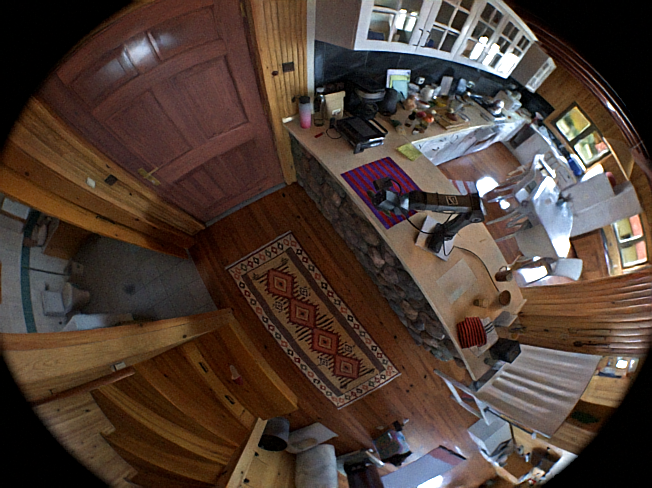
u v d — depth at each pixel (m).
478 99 1.458
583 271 1.860
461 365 0.944
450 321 0.876
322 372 1.583
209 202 1.627
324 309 1.729
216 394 1.104
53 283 1.068
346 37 0.436
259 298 1.726
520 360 0.885
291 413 1.451
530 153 2.079
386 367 1.608
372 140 1.012
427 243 0.956
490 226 2.025
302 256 1.834
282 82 0.806
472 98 1.437
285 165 1.652
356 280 1.806
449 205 0.563
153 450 0.439
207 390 1.087
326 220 1.932
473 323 0.835
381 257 1.300
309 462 1.022
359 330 1.693
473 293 0.915
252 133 1.163
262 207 1.941
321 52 0.655
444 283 0.922
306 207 1.957
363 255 1.617
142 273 1.710
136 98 0.426
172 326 0.824
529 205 1.350
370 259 1.515
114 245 1.761
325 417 1.452
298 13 0.333
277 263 1.809
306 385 1.546
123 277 1.677
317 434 1.272
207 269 1.768
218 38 0.365
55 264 1.207
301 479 0.765
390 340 1.681
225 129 1.013
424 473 1.091
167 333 0.769
